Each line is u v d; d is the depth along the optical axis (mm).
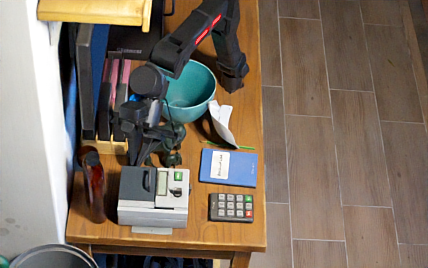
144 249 2035
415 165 3140
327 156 3134
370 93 3378
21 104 1531
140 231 1960
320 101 3324
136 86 1702
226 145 2157
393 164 3134
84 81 1697
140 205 1933
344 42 3574
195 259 2359
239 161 2119
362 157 3145
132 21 1408
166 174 1992
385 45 3585
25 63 1446
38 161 1666
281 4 3709
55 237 1889
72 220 1968
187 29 1809
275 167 3078
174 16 2486
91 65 1677
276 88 3352
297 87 3366
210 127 2201
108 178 2061
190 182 2074
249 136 2192
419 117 3311
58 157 1785
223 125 2023
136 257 2360
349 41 3581
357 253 2851
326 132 3215
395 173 3105
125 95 2038
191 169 2102
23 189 1743
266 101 3299
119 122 1800
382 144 3199
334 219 2940
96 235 1946
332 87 3383
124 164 2095
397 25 3683
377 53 3545
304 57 3488
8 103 1529
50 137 1654
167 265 2341
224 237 1973
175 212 1925
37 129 1587
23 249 1933
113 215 1988
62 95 1792
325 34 3598
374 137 3218
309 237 2880
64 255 1830
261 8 3678
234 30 1978
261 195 2065
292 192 3006
